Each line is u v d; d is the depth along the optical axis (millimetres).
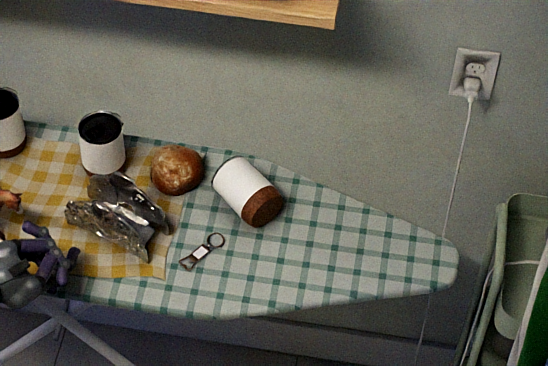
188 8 1940
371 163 2480
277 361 3081
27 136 2339
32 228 2019
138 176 2286
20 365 3051
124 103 2458
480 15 2118
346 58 2255
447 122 2347
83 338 2536
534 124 2311
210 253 2186
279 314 2984
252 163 2316
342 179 2535
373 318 2930
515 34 2139
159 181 2237
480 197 2508
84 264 2162
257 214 2176
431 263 2186
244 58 2300
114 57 2356
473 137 2368
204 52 2304
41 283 1981
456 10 2118
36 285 1972
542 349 1702
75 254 2101
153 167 2252
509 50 2171
